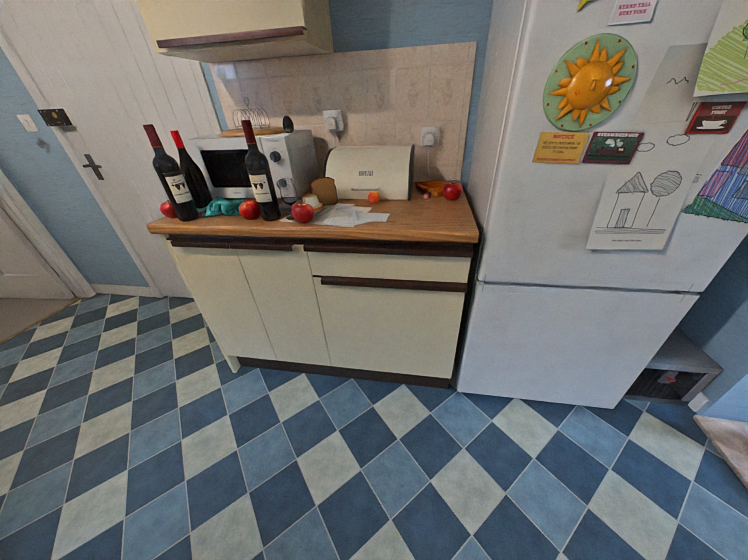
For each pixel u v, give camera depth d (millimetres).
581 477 1055
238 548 926
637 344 1017
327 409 1337
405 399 1364
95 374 1580
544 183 766
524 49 623
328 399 1382
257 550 920
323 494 1045
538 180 765
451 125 1239
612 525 935
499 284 1006
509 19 751
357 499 1027
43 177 1760
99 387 1503
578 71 613
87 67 1355
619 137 678
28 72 1412
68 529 988
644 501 986
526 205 807
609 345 1040
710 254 801
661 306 917
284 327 1262
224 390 1453
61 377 1572
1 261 2088
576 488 1027
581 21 582
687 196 726
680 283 863
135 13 1202
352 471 1106
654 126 659
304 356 1359
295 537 944
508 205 815
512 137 718
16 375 1598
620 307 943
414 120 1251
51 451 1223
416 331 1145
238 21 915
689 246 798
